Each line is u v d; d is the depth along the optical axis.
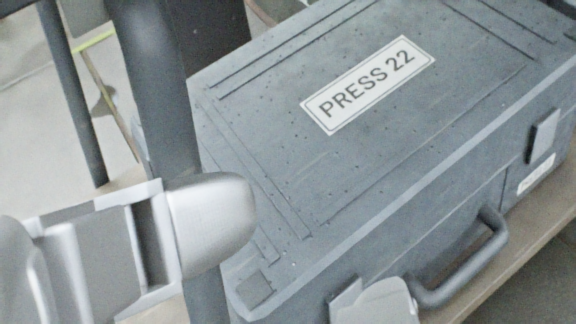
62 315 0.114
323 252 0.477
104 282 0.120
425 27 0.660
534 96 0.569
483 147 0.551
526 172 0.645
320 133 0.570
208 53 1.280
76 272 0.113
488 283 0.614
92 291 0.116
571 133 0.676
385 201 0.503
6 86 1.549
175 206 0.145
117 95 1.453
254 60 0.662
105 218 0.124
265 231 0.500
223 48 1.308
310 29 0.689
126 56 0.223
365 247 0.499
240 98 0.623
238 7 1.321
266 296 0.455
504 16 0.653
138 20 0.215
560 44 0.607
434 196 0.535
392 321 0.090
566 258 0.976
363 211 0.499
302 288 0.466
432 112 0.568
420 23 0.666
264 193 0.529
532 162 0.619
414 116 0.567
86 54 1.599
